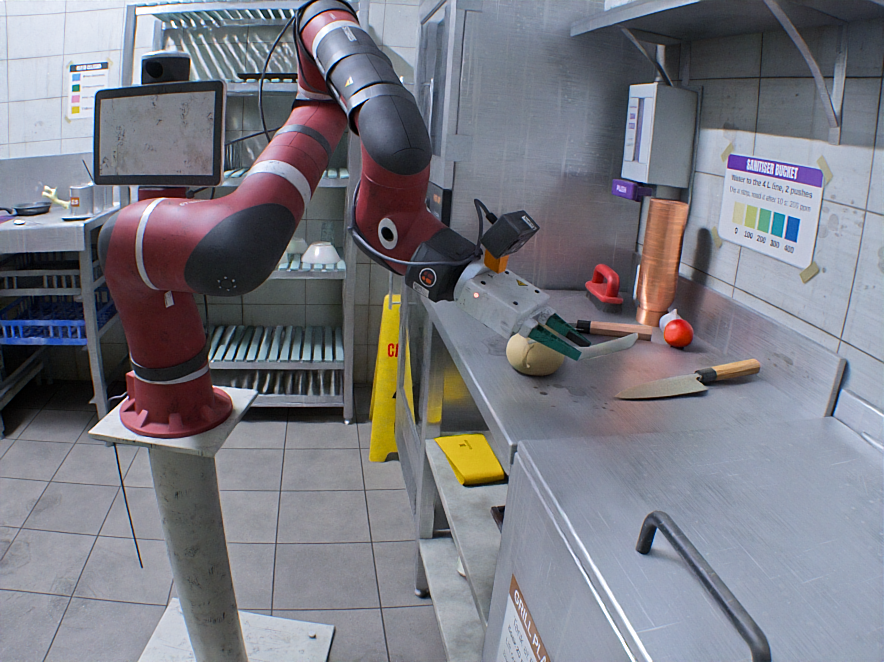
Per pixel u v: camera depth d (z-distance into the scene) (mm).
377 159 699
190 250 758
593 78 1298
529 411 796
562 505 562
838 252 799
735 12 830
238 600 1523
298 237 2621
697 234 1197
